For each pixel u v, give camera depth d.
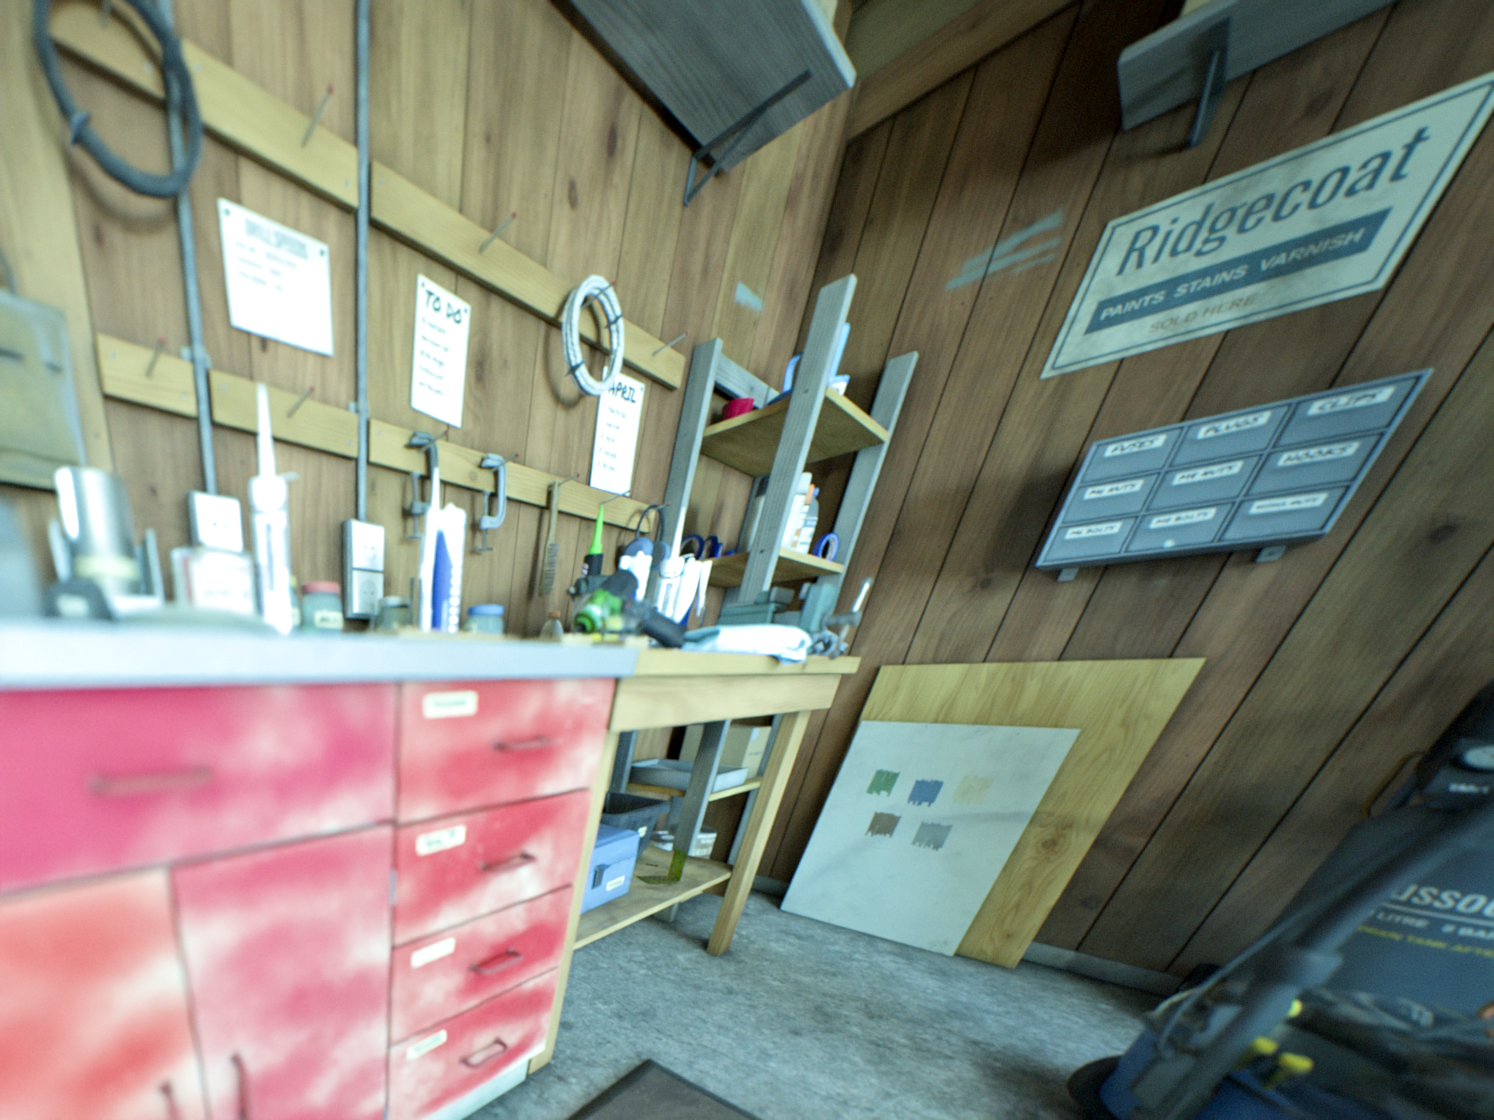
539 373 1.266
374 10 0.861
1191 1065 0.854
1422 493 1.095
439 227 1.009
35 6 0.622
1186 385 1.268
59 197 0.737
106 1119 0.577
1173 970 1.474
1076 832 1.513
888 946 1.791
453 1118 1.090
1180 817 1.410
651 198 1.275
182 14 0.744
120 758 0.460
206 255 0.847
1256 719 1.294
